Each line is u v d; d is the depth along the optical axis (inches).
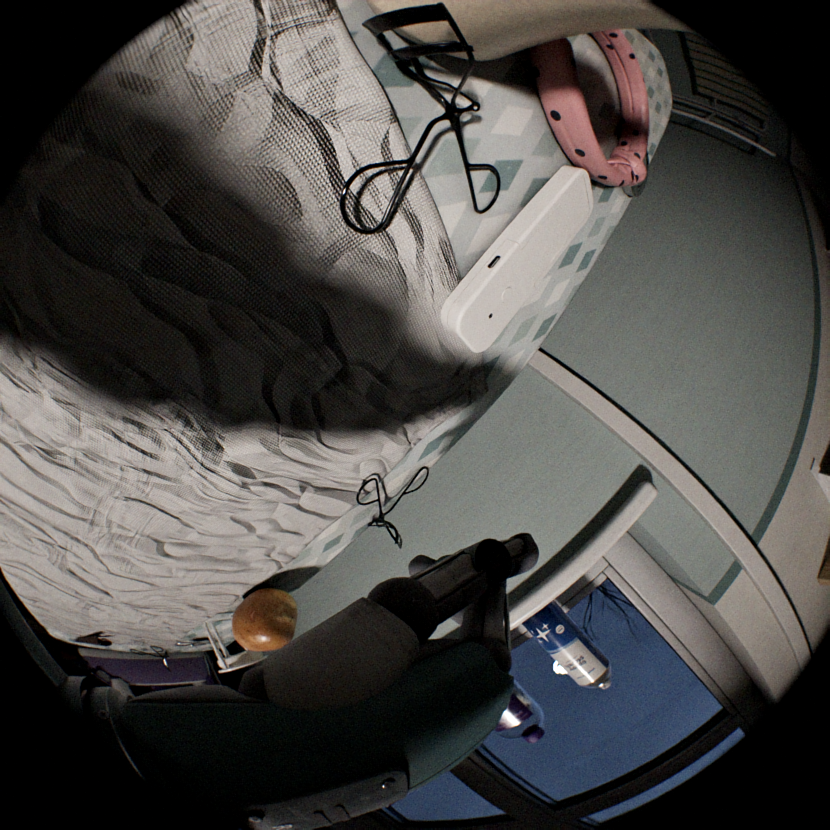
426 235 4.15
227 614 8.77
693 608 8.96
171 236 2.05
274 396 4.46
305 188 2.69
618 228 14.57
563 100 2.57
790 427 5.46
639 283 12.84
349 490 7.66
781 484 5.21
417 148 2.71
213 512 5.05
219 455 4.39
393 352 5.46
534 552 3.68
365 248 3.77
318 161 2.52
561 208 4.61
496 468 13.89
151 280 2.18
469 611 3.15
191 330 2.94
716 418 8.68
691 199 11.50
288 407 4.78
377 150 2.77
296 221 2.94
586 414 12.51
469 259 5.07
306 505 6.95
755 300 7.90
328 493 7.18
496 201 4.42
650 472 9.97
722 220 9.67
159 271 2.20
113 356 2.26
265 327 3.65
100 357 2.10
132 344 2.41
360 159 2.76
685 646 7.89
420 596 2.56
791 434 5.34
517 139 3.57
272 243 2.95
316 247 3.35
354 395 5.58
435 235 4.24
